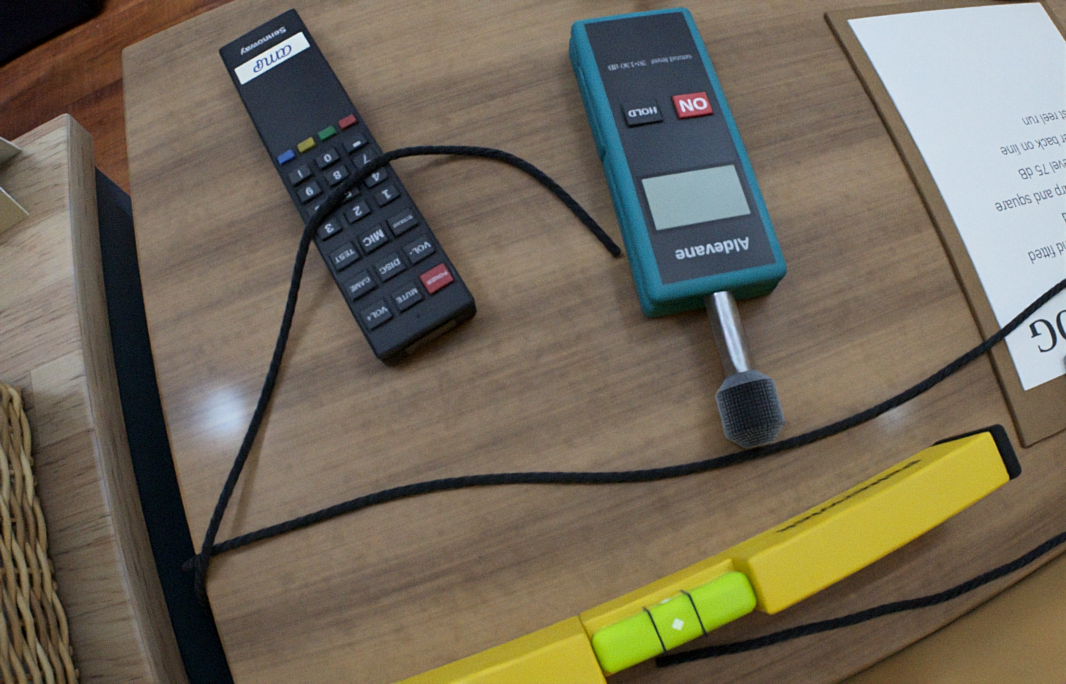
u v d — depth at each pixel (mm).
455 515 274
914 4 340
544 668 212
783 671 256
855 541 221
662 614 220
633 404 285
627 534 272
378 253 282
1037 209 305
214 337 294
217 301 298
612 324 294
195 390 287
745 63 331
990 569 264
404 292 276
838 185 312
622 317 295
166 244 306
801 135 319
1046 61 331
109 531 270
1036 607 231
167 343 293
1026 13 341
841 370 289
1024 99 323
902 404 284
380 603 264
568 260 302
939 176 309
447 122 321
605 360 290
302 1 344
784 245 304
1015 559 265
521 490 276
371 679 256
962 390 286
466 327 294
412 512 274
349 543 271
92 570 265
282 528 267
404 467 279
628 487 276
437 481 273
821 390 286
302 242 281
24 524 248
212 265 303
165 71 334
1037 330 288
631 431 282
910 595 263
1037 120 320
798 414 284
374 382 288
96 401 291
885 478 249
